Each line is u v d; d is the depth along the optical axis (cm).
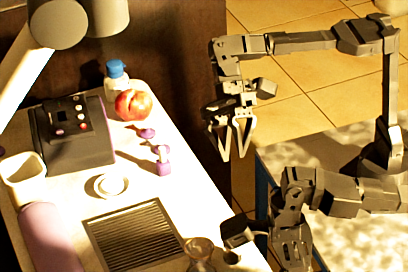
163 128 208.6
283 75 355.7
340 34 161.3
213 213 184.3
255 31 384.1
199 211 185.0
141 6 217.0
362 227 181.1
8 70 92.1
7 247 247.3
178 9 222.3
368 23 164.5
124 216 184.6
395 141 177.8
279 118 332.6
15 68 91.8
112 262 173.9
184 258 174.1
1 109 94.4
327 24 386.7
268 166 198.3
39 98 220.9
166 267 172.3
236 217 129.8
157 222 182.8
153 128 208.8
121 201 188.5
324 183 122.9
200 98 243.8
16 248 178.1
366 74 354.2
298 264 124.8
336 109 335.7
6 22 203.4
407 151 187.8
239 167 310.7
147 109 207.0
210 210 185.1
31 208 180.6
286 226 125.8
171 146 203.0
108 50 221.0
